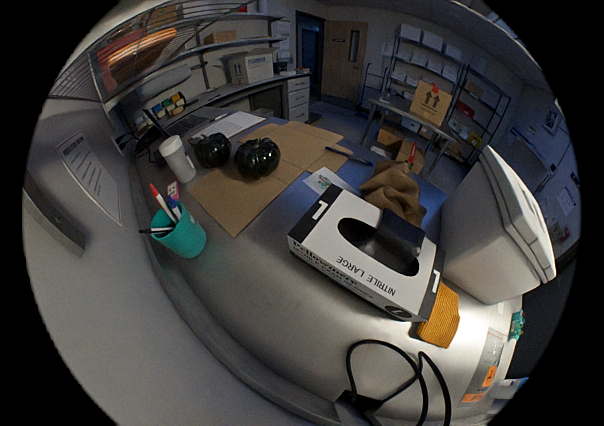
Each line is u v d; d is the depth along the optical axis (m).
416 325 0.196
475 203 0.187
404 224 0.226
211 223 0.318
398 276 0.185
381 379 0.147
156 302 0.134
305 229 0.228
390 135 1.543
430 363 0.097
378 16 1.070
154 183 0.404
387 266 0.214
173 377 0.056
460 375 0.094
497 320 0.132
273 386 0.121
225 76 1.353
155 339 0.080
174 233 0.203
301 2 0.993
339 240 0.218
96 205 0.106
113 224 0.140
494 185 0.134
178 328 0.131
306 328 0.212
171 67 0.775
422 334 0.171
